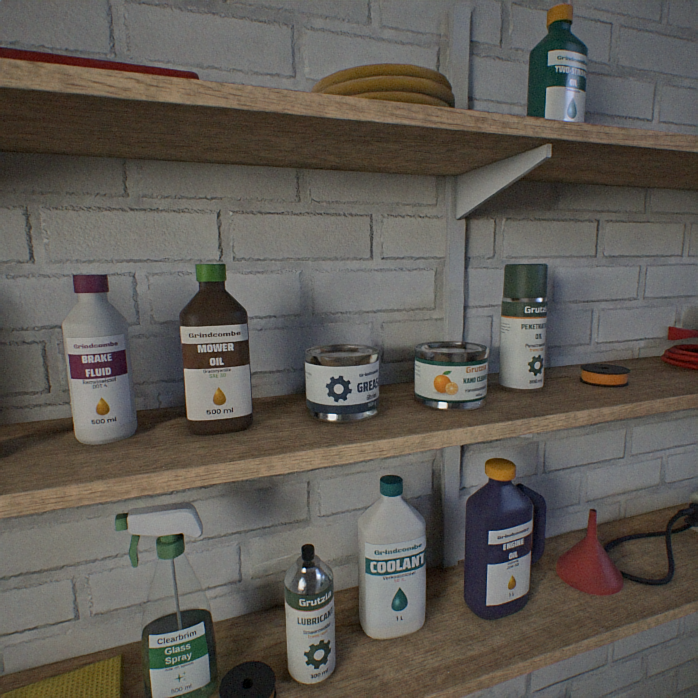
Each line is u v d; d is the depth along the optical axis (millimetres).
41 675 653
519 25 774
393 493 687
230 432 562
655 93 890
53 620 670
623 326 952
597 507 1005
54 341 618
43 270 602
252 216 678
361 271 746
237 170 662
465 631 719
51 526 650
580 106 670
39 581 656
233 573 751
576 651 696
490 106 778
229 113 441
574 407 641
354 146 568
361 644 698
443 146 575
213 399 547
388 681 635
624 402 660
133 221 628
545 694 1039
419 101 512
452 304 793
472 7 742
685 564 871
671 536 961
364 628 713
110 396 527
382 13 696
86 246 614
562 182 839
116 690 613
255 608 773
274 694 614
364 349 641
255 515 748
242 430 569
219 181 656
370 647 692
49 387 624
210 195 655
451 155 622
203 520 721
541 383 720
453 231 772
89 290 516
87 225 611
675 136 610
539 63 660
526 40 782
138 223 630
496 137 538
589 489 989
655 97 891
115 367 528
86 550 671
